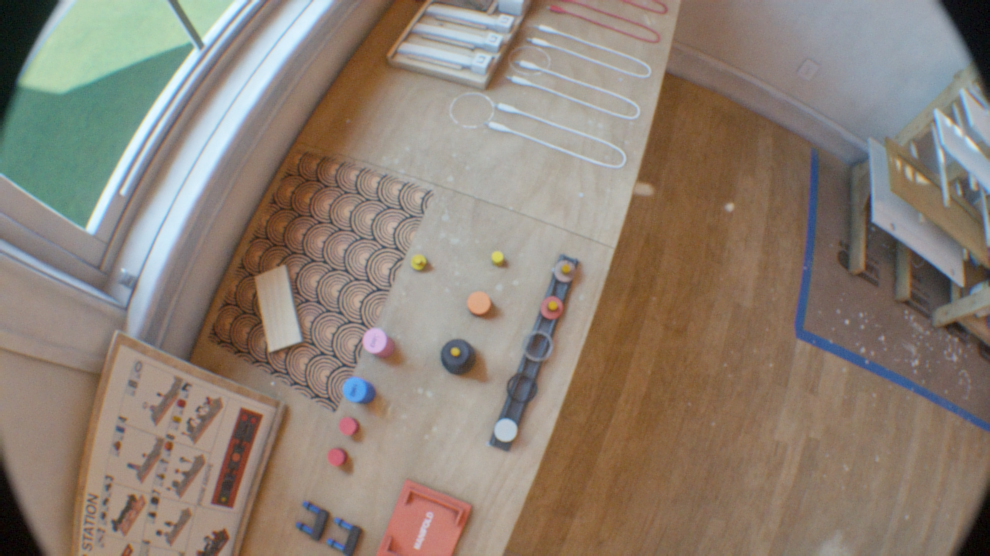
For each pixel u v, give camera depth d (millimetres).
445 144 862
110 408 475
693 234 1747
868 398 1570
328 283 789
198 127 639
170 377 557
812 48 1420
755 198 1797
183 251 652
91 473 440
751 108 1916
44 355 381
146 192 607
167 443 554
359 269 796
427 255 805
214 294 798
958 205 1243
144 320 560
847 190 1830
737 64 1729
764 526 1449
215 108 648
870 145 1474
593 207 831
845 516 1436
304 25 693
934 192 1249
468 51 895
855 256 1681
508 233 816
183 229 597
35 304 359
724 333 1647
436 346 765
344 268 797
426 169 848
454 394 745
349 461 714
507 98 892
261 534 672
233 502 654
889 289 1701
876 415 1548
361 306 780
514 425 717
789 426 1550
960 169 1258
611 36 946
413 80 904
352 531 668
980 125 756
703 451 1534
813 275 1712
